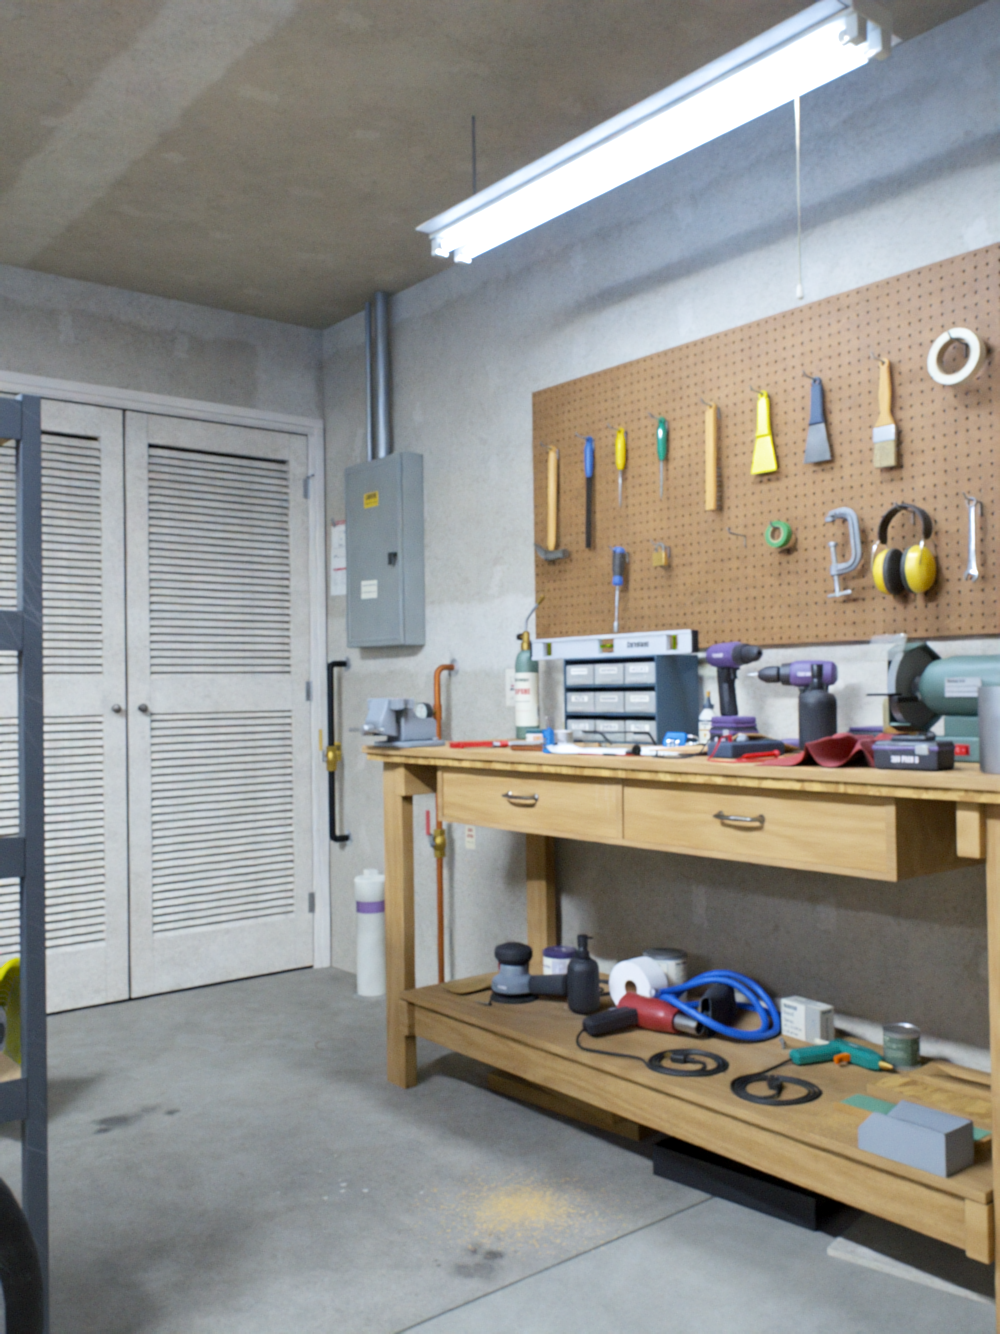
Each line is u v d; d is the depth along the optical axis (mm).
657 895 3117
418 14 2404
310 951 4398
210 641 4177
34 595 1717
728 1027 2562
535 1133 2734
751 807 2142
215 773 4189
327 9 2381
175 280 3923
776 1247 2160
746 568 2851
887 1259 2083
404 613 3903
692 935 3020
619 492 3148
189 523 4146
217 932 4166
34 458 1721
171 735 4096
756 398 2821
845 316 2625
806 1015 2554
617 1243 2186
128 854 3988
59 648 3859
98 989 3895
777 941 2808
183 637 4121
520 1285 2037
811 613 2698
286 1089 3064
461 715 3798
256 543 4310
